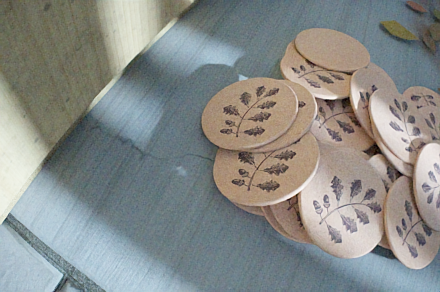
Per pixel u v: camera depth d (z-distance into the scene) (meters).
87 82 0.234
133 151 0.348
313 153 0.306
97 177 0.331
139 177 0.335
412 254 0.297
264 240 0.315
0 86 0.156
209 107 0.374
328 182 0.302
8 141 0.181
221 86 0.398
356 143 0.353
